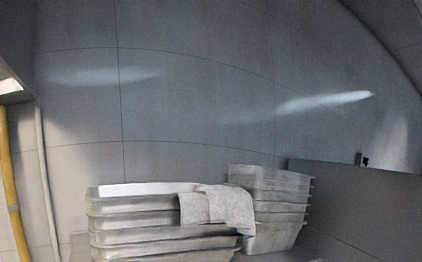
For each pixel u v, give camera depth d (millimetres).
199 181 593
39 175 524
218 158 564
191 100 473
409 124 488
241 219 305
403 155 606
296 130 528
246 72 428
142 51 392
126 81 434
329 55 358
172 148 538
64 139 490
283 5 279
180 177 581
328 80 415
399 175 194
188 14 330
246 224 301
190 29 357
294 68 406
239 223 307
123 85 439
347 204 361
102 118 477
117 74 421
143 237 343
